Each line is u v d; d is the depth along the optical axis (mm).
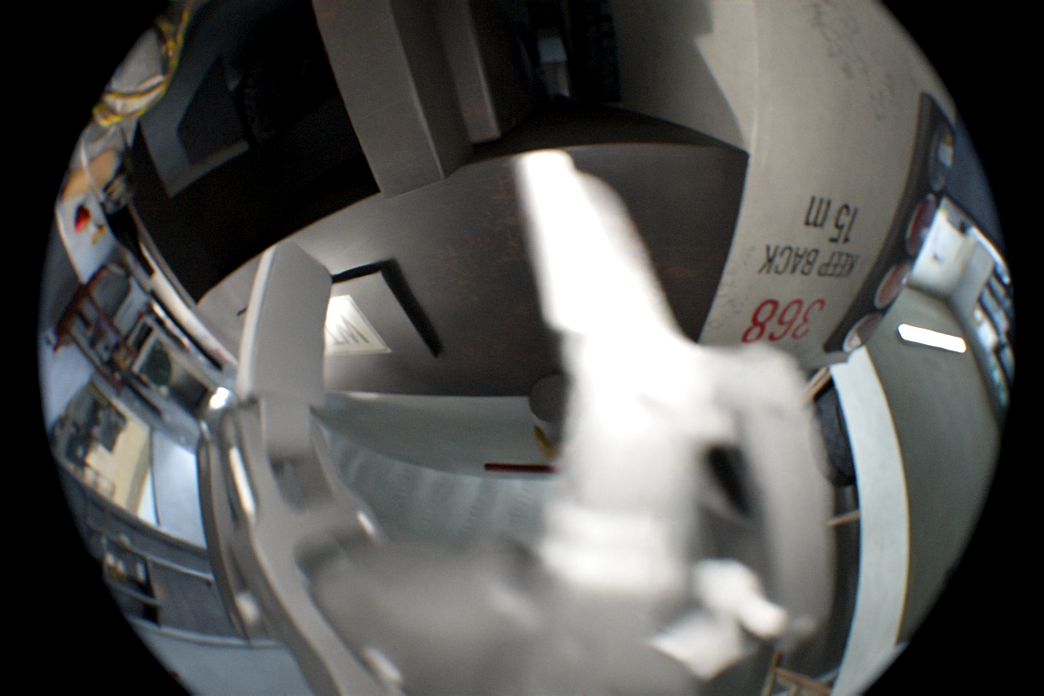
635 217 241
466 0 118
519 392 516
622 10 272
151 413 2093
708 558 2055
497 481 3324
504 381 489
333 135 442
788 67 81
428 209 251
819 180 149
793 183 166
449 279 321
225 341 529
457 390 533
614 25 350
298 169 494
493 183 229
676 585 1945
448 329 393
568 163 209
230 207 387
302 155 465
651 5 180
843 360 361
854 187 130
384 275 309
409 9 91
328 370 543
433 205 248
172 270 245
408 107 137
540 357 426
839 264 211
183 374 5042
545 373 459
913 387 656
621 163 202
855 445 893
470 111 211
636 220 243
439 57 150
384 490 3335
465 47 158
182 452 2428
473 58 167
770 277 260
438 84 157
